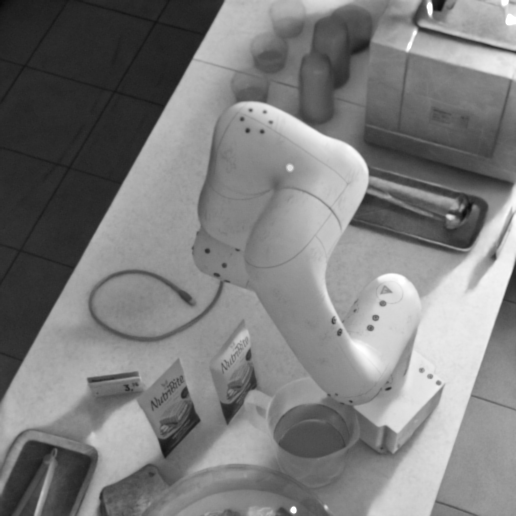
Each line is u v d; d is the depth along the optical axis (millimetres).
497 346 2300
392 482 1200
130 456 1219
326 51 1405
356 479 1202
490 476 2159
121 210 1381
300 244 805
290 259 804
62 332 1296
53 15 2777
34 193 2507
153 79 2669
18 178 2528
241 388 1178
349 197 841
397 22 1240
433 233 1355
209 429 1233
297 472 1132
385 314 977
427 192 1385
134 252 1350
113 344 1288
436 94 1270
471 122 1295
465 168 1386
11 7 2792
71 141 2579
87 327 1299
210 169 893
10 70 2689
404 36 1230
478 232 1343
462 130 1315
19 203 2494
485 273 1330
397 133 1372
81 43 2730
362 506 1187
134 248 1353
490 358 2287
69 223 2465
